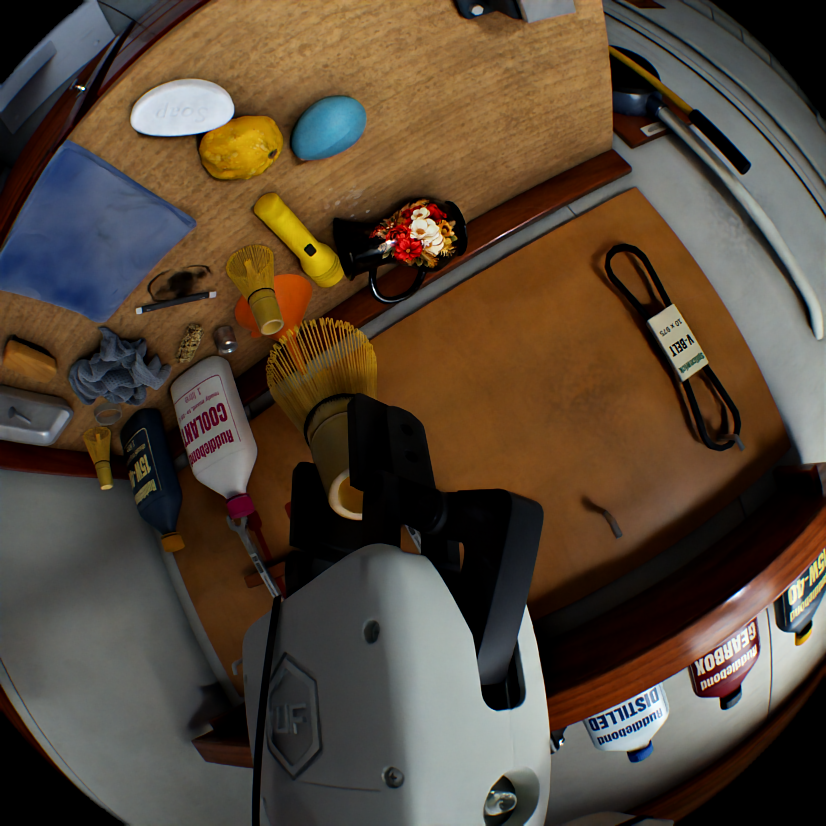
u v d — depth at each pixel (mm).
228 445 595
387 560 89
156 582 739
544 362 572
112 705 438
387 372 650
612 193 577
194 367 638
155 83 227
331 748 70
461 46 321
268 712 97
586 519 522
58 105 437
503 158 522
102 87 235
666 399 504
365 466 140
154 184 329
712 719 367
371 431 154
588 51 350
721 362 477
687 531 465
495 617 85
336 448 163
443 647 77
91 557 618
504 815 58
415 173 493
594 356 549
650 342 522
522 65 364
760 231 468
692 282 505
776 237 411
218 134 289
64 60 441
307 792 66
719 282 499
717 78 491
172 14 231
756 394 449
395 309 677
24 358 359
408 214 499
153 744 444
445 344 625
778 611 313
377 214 538
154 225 367
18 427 484
